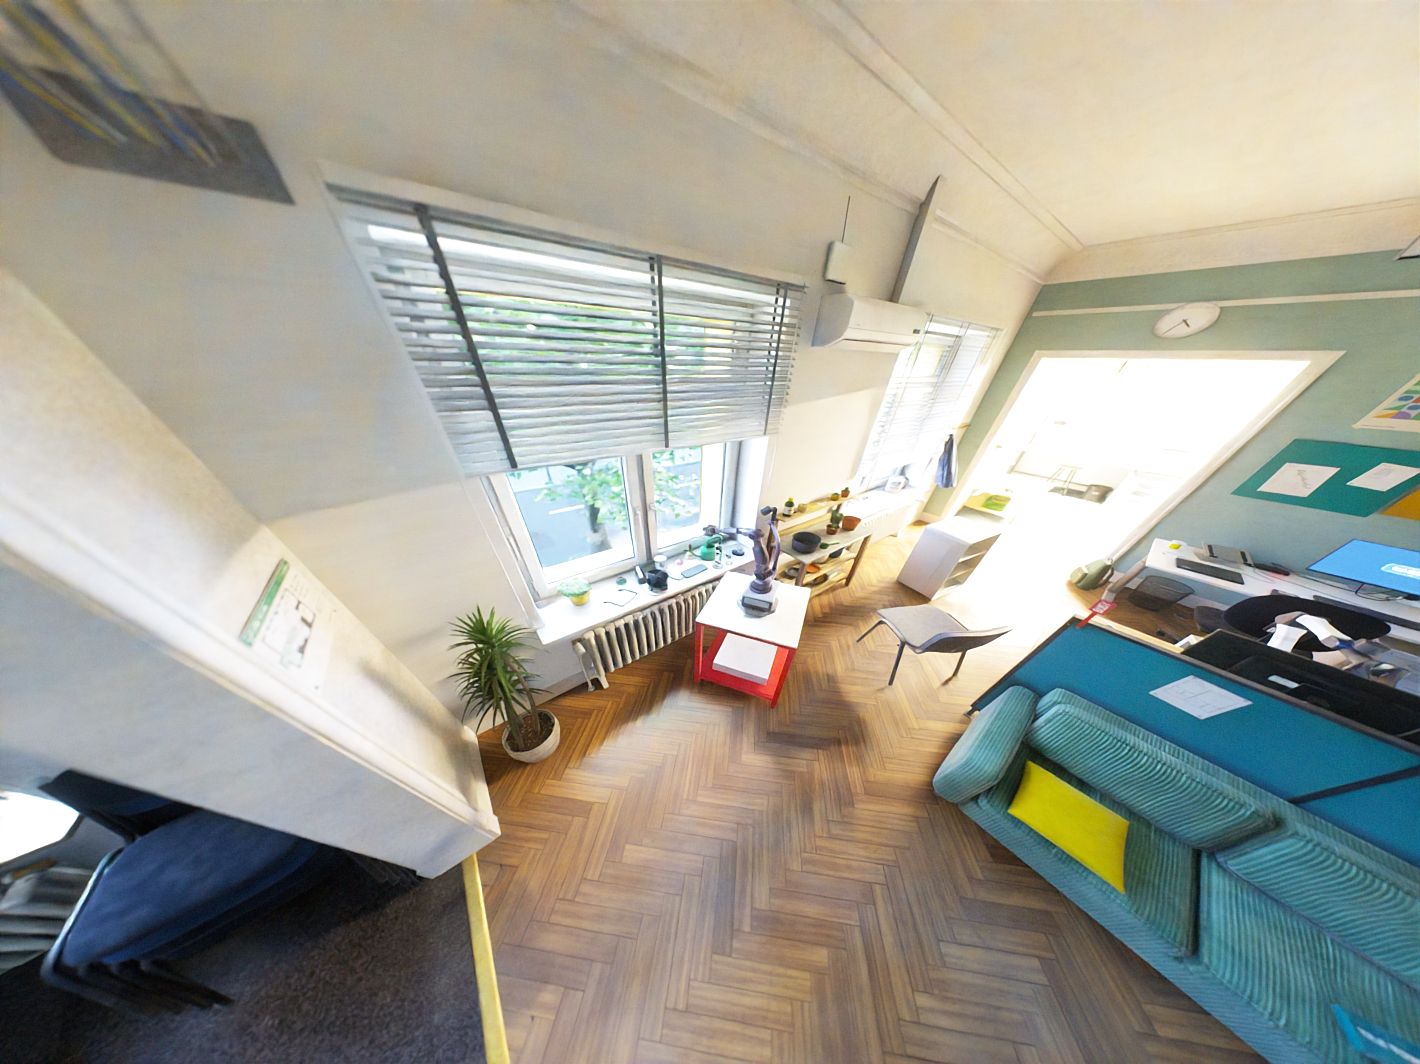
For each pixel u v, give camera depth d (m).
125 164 0.610
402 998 1.148
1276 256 2.307
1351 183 1.772
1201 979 1.056
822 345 1.807
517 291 0.999
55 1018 1.096
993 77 1.193
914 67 1.163
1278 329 2.399
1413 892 0.990
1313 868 1.086
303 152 0.717
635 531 2.120
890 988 1.194
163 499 0.699
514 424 1.176
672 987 1.183
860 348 1.960
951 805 1.697
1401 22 0.968
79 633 0.500
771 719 2.078
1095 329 3.017
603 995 1.164
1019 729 1.563
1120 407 5.326
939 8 0.968
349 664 1.070
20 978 1.163
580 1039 1.088
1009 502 4.881
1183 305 2.624
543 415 1.205
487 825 1.471
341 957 1.222
